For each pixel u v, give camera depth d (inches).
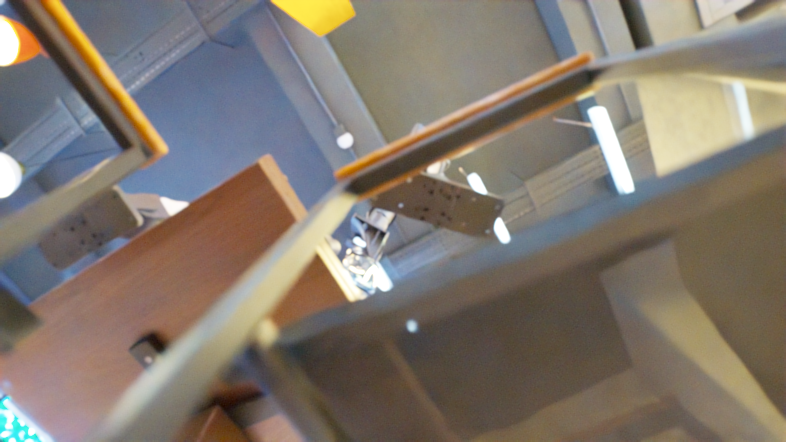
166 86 110.60
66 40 13.74
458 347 9.64
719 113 14.13
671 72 10.62
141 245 19.42
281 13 93.36
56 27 13.57
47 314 20.79
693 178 7.04
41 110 111.90
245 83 110.91
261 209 18.86
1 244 8.36
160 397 5.36
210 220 19.01
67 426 23.73
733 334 8.89
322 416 8.48
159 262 19.75
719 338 8.95
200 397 5.96
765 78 10.56
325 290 20.39
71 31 13.85
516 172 121.00
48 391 22.72
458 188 20.51
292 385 7.97
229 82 110.70
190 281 20.14
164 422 5.27
